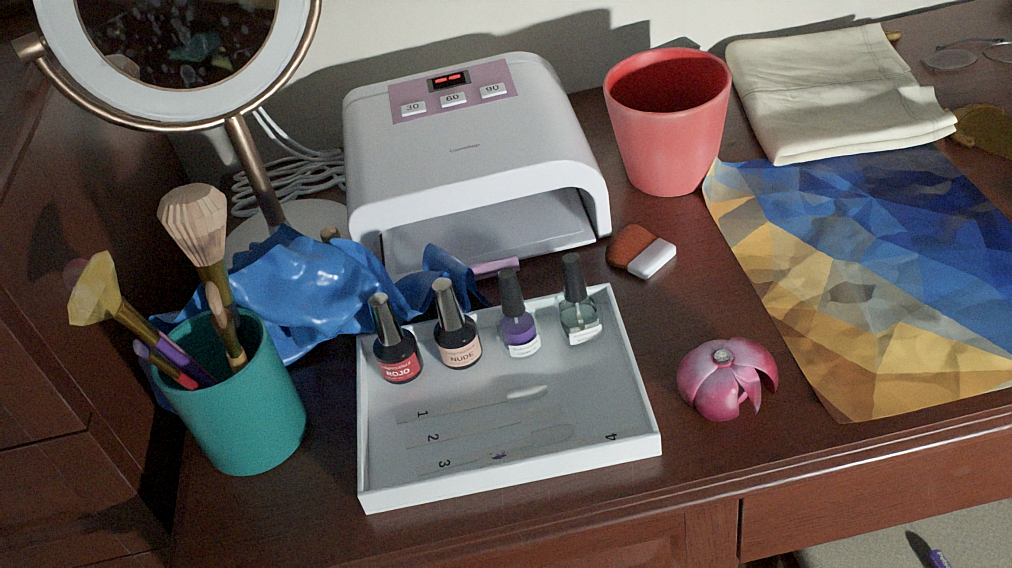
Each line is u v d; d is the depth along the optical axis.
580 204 0.764
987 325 0.601
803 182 0.746
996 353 0.582
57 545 0.663
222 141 0.905
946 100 0.798
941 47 0.853
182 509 0.605
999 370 0.572
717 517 0.595
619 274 0.702
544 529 0.549
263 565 0.560
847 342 0.611
